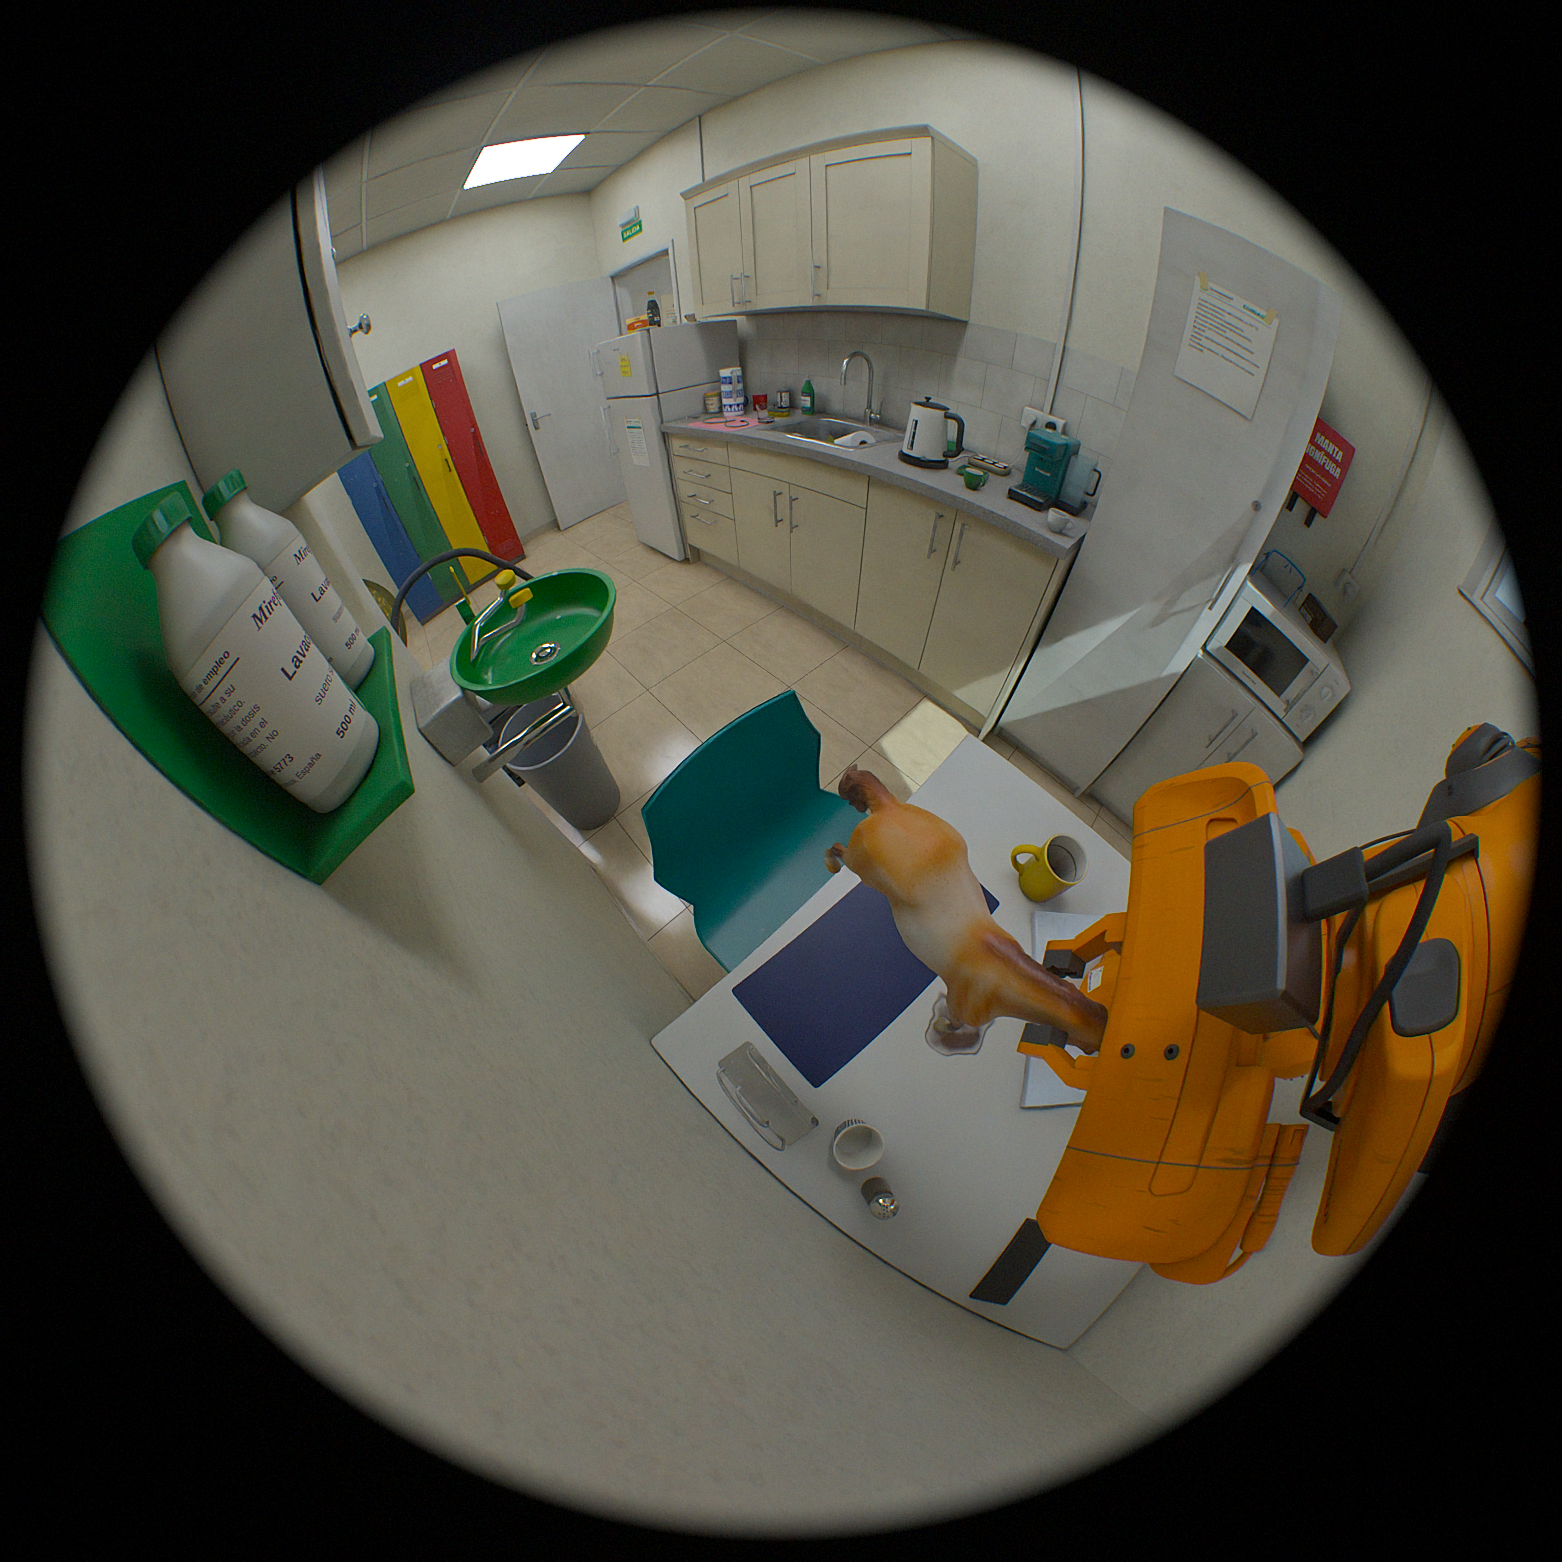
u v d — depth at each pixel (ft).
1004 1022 1.621
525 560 9.051
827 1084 1.537
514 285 4.250
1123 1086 0.305
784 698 2.422
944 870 0.642
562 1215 0.406
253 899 0.276
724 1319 0.361
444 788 1.515
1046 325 2.431
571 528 9.852
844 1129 1.278
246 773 0.344
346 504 5.186
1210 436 1.431
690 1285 0.422
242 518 0.260
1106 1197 0.218
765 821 3.028
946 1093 1.471
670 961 4.061
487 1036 0.691
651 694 6.069
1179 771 3.494
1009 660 4.257
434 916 0.834
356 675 0.660
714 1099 1.507
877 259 2.362
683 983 3.937
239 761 0.331
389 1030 0.425
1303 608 1.902
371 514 5.278
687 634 6.791
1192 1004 0.293
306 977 0.314
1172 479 1.942
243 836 0.297
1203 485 1.748
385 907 0.643
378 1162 0.215
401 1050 0.419
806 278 2.977
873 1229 1.130
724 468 5.524
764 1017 1.707
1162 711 3.366
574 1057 0.980
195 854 0.182
